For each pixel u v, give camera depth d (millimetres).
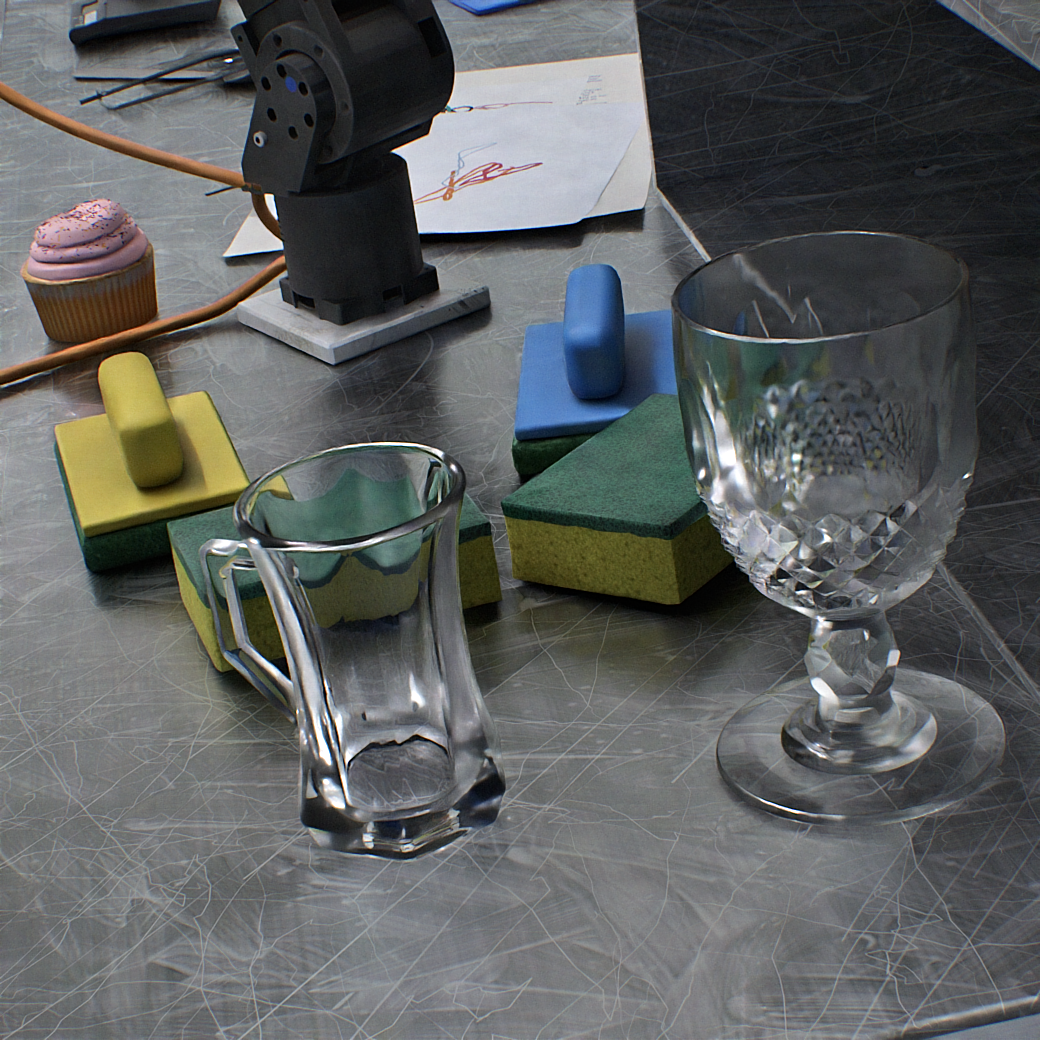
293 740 765
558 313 1068
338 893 685
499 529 881
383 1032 625
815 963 626
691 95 1171
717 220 1130
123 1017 646
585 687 770
